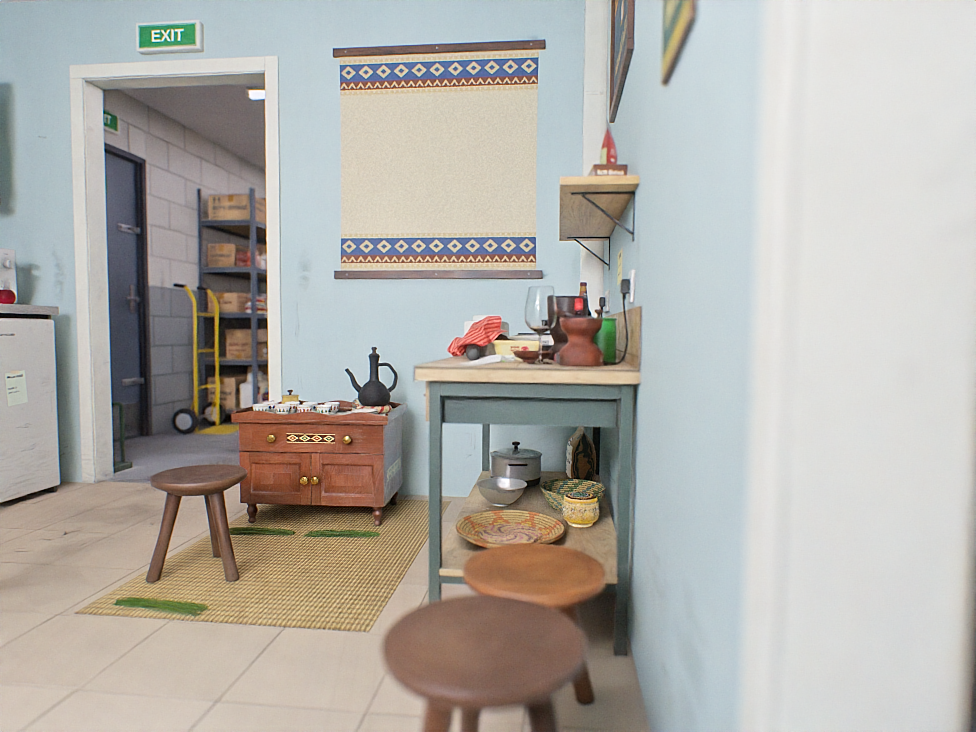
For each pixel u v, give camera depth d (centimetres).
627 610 154.9
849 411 52.1
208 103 454.3
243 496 256.1
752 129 64.8
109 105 419.3
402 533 247.0
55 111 314.6
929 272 50.8
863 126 50.6
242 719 129.0
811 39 50.6
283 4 298.9
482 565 128.1
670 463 108.8
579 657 86.0
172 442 442.1
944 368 51.1
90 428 321.6
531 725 88.5
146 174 458.6
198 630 166.9
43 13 312.1
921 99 50.0
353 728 126.4
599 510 196.8
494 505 217.8
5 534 242.3
